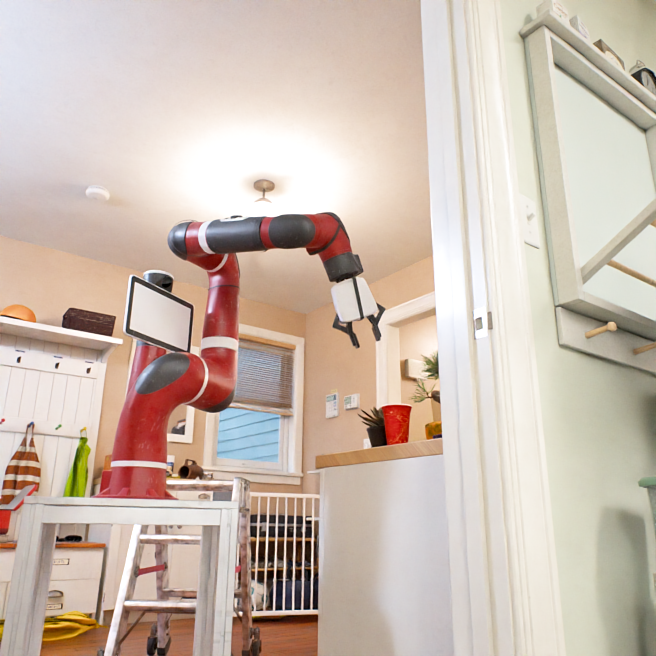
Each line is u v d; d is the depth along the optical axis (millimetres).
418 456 1337
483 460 1055
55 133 3021
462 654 1013
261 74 2604
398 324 4548
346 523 1490
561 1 1666
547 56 1398
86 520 1282
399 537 1336
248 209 3306
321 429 4987
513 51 1426
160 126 2955
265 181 3389
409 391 4804
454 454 1111
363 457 1486
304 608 4025
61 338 4050
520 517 1008
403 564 1310
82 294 4346
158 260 4457
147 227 3963
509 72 1389
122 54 2506
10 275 4086
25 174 3382
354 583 1425
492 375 1078
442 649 1184
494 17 1370
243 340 5151
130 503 1316
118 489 1426
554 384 1188
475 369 1109
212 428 4678
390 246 4176
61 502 1277
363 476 1473
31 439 3840
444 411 1151
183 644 3013
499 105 1292
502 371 1082
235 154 3169
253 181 3414
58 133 3021
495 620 975
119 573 3603
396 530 1347
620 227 1511
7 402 3875
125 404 1489
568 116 1489
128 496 1387
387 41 2417
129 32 2393
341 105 2788
